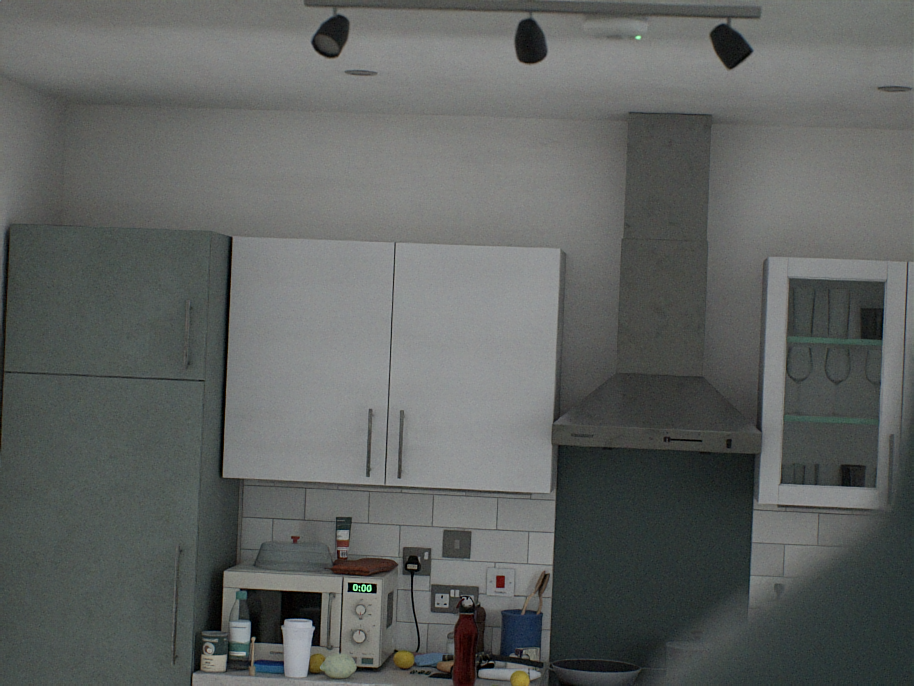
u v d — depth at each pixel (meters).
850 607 0.643
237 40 5.097
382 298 6.201
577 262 6.478
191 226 6.597
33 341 6.047
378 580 6.111
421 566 6.498
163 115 6.609
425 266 6.189
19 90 6.154
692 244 6.197
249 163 6.581
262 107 6.514
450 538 6.491
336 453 6.210
